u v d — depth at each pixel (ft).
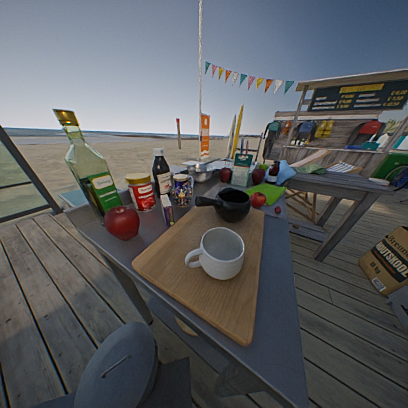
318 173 3.601
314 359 2.302
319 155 6.585
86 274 3.516
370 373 2.185
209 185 2.275
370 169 9.060
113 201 1.107
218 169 2.542
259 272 0.847
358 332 2.646
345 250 4.601
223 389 1.304
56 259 3.891
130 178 1.230
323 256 3.997
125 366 1.569
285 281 0.800
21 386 1.960
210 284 0.702
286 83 8.840
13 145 4.524
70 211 1.096
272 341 0.562
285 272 0.853
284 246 1.057
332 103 8.620
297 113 9.637
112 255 0.924
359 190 2.840
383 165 10.937
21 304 2.870
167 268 0.777
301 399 0.440
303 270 3.846
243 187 2.234
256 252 0.908
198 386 2.013
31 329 2.519
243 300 0.639
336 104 8.554
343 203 8.017
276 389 0.456
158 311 2.341
